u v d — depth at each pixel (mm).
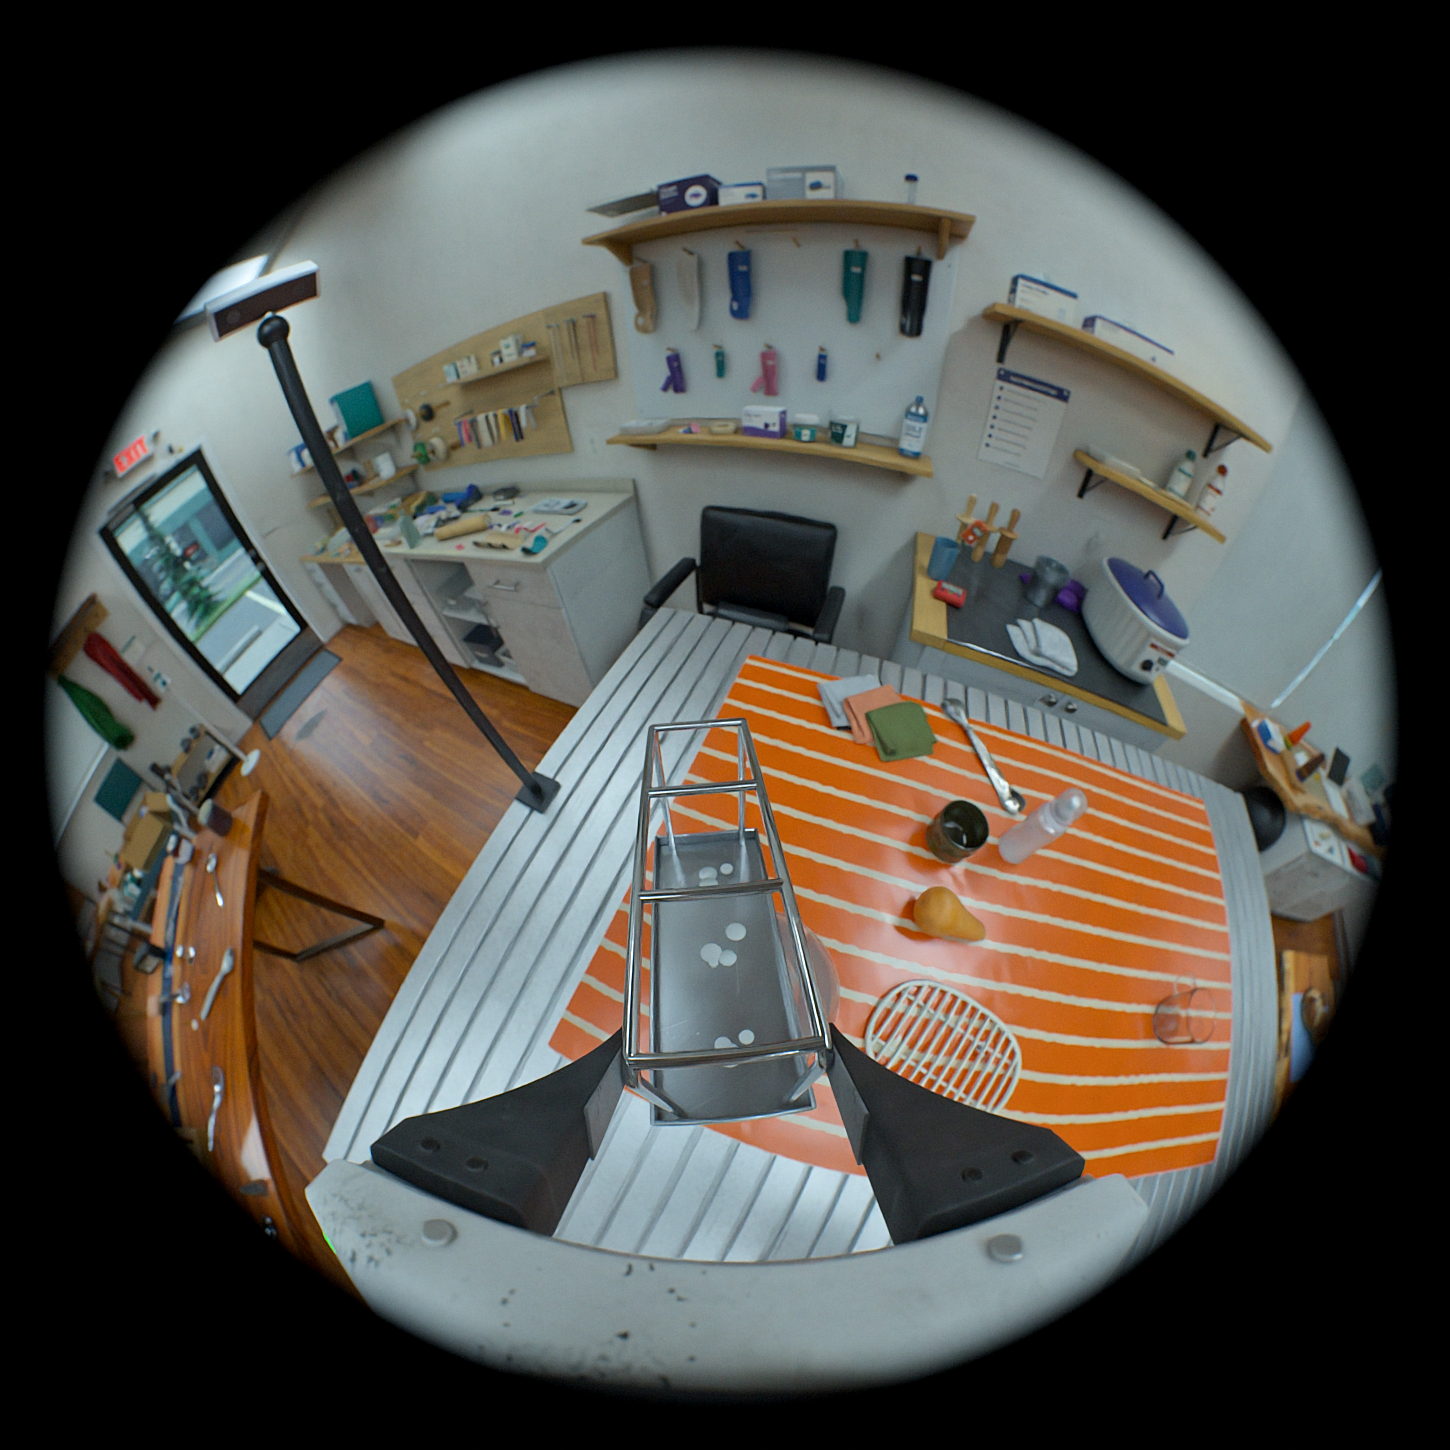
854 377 836
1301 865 545
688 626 863
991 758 613
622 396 1115
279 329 87
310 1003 951
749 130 312
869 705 677
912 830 556
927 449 924
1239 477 411
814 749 654
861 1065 88
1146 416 507
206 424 852
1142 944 382
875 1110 67
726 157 395
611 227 616
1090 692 698
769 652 802
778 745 662
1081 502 795
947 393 773
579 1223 239
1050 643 741
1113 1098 253
